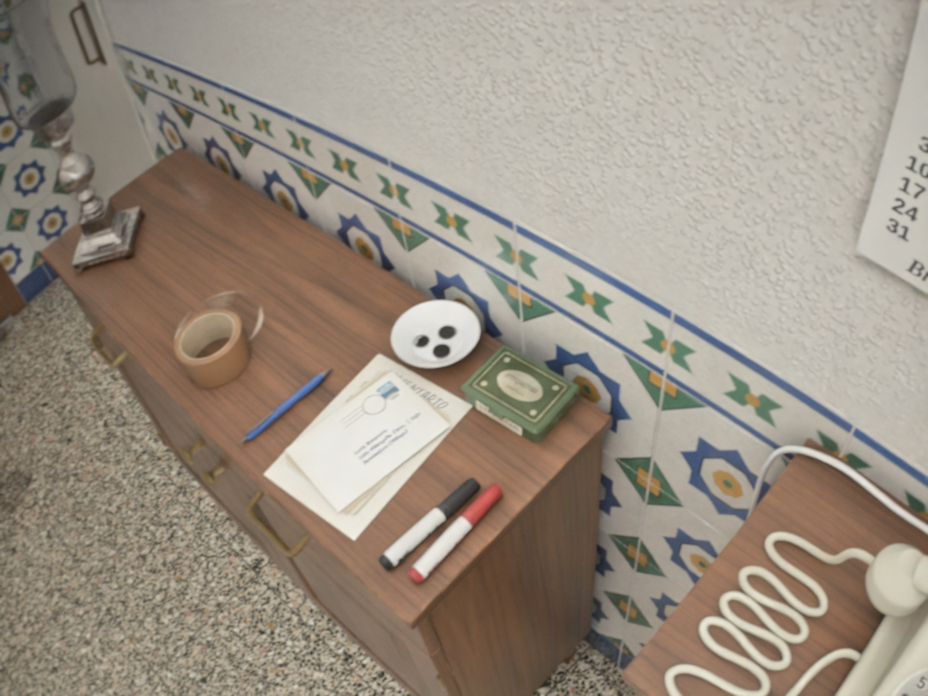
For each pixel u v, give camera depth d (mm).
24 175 2001
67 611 1691
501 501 871
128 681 1597
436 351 976
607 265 766
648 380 844
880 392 619
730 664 610
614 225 717
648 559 1144
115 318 1064
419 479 891
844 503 679
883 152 463
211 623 1669
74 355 2131
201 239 1141
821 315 611
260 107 1010
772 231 588
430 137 811
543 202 764
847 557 587
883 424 640
